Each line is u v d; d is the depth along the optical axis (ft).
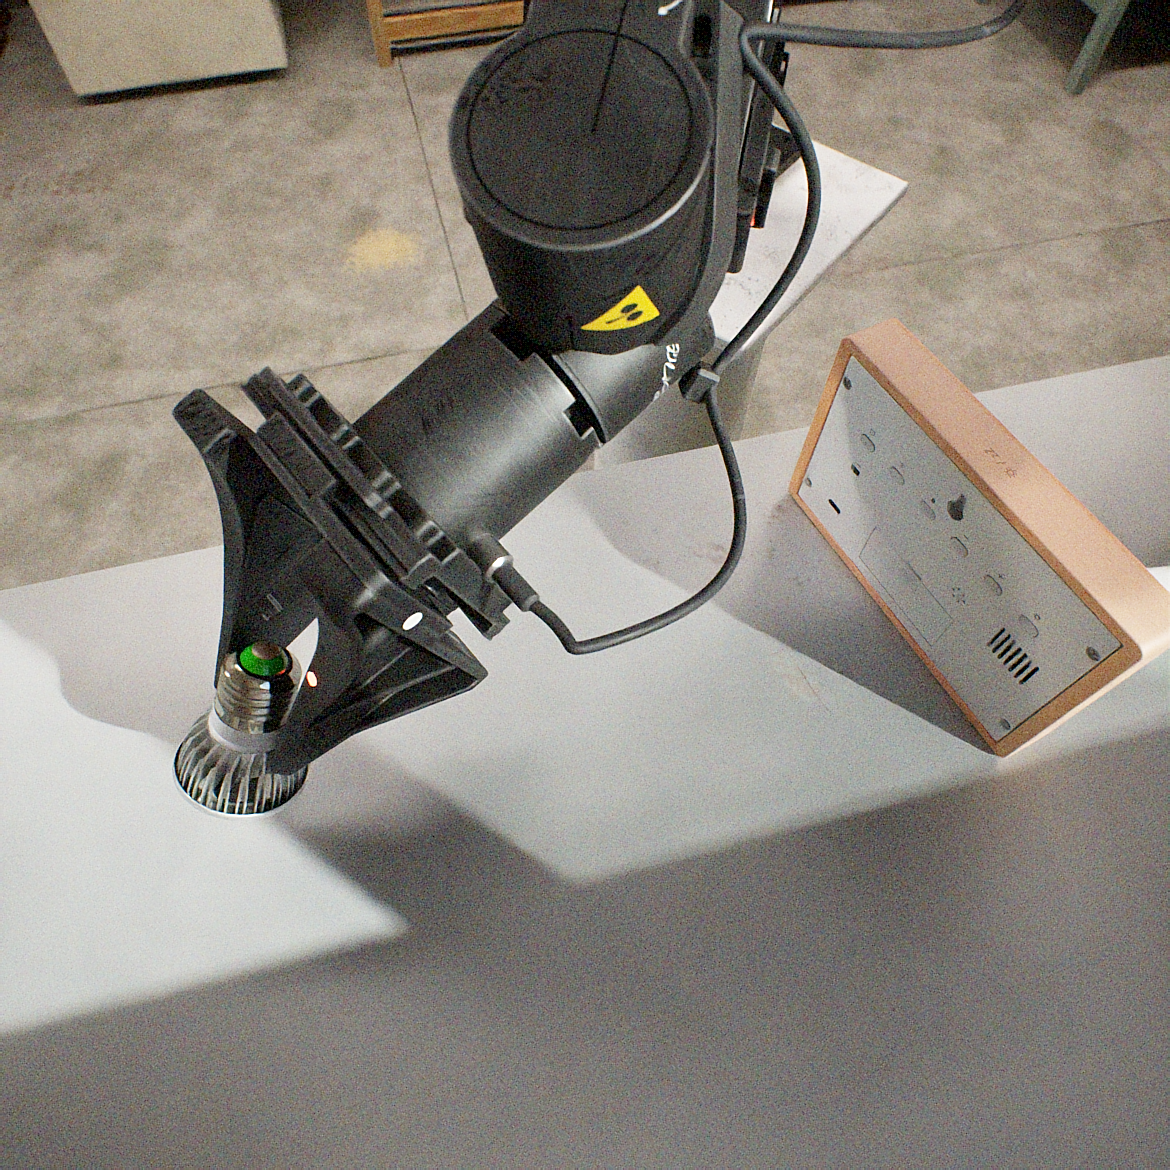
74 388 5.472
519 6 7.317
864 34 0.724
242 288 5.965
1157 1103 0.977
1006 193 6.569
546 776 1.178
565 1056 1.002
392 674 0.893
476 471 0.777
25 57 7.554
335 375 5.536
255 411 5.374
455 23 7.304
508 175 0.573
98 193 6.524
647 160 0.567
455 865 1.116
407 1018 1.022
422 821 1.145
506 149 0.577
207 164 6.715
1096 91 7.333
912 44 0.754
